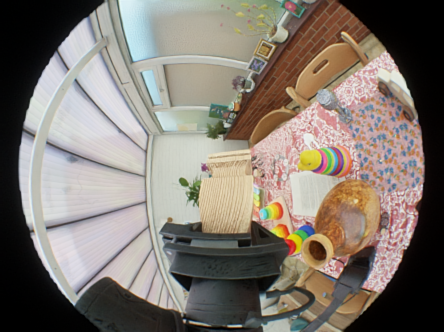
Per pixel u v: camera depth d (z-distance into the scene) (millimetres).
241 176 165
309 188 408
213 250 73
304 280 291
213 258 69
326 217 161
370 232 61
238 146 2570
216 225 134
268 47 559
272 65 682
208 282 52
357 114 160
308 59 519
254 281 55
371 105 94
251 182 154
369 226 67
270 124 729
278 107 1367
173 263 62
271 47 550
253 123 1855
